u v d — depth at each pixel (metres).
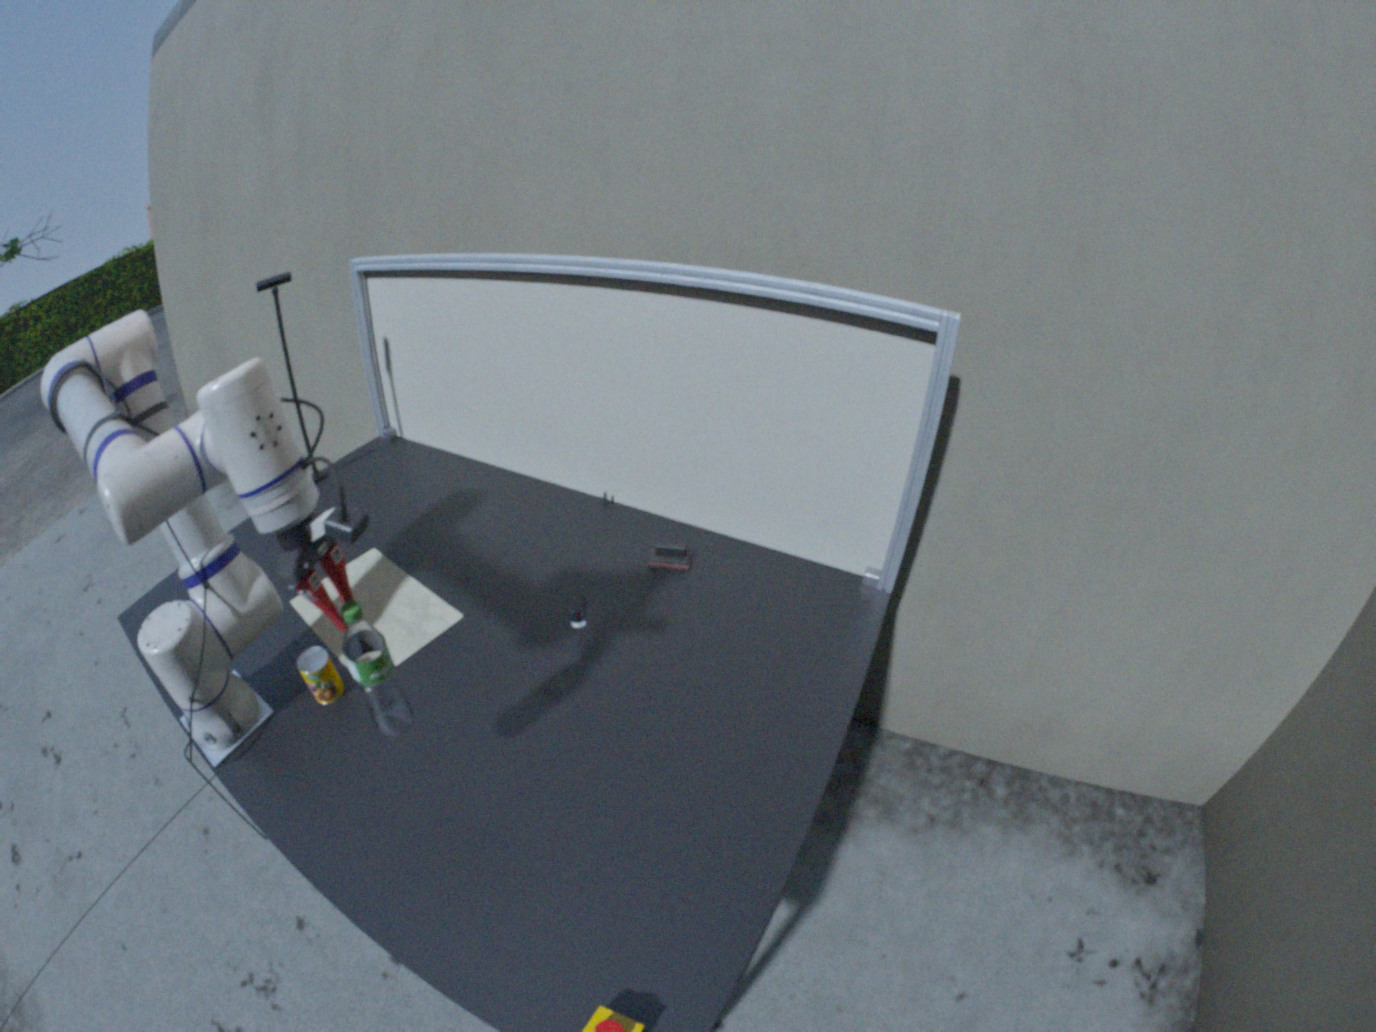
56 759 1.227
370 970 1.097
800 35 0.990
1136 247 0.910
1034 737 1.695
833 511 1.421
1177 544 1.172
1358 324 0.603
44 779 1.110
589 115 1.307
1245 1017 0.499
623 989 0.644
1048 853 1.466
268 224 2.114
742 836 0.884
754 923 0.747
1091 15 0.651
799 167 1.185
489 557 1.484
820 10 0.933
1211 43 0.510
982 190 1.028
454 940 0.677
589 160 1.383
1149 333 0.989
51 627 1.832
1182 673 1.310
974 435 1.336
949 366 1.079
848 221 1.209
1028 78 0.827
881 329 1.144
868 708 1.962
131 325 0.686
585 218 1.486
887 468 1.299
